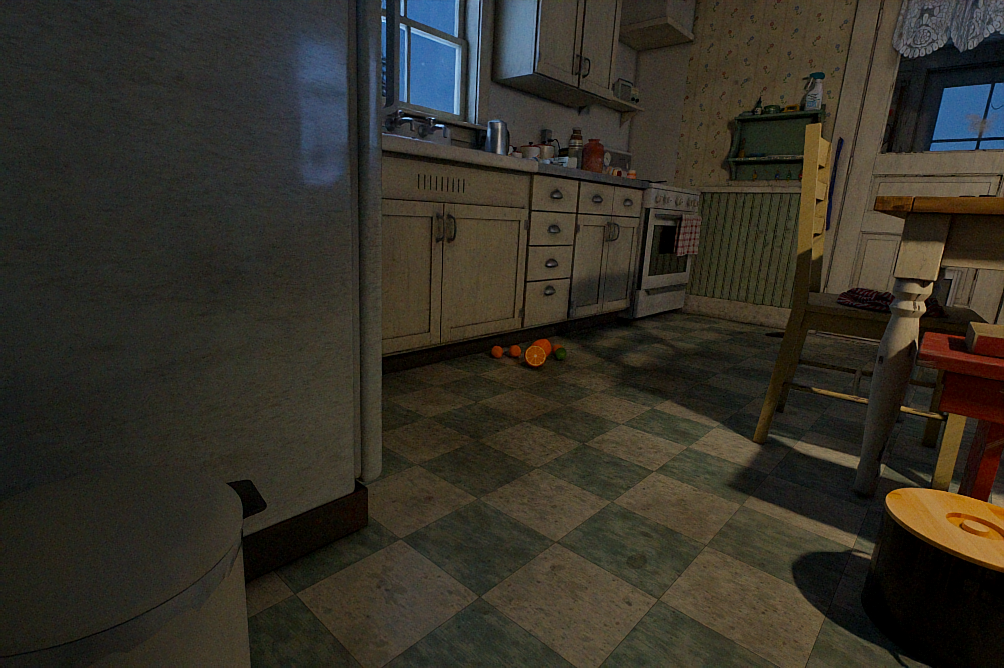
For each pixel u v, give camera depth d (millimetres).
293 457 917
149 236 693
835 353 2891
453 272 2173
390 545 1041
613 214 3010
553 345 2742
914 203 1141
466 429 1619
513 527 1122
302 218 844
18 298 608
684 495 1291
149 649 410
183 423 770
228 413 817
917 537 822
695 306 3903
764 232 3519
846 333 1448
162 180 691
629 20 3541
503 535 1092
